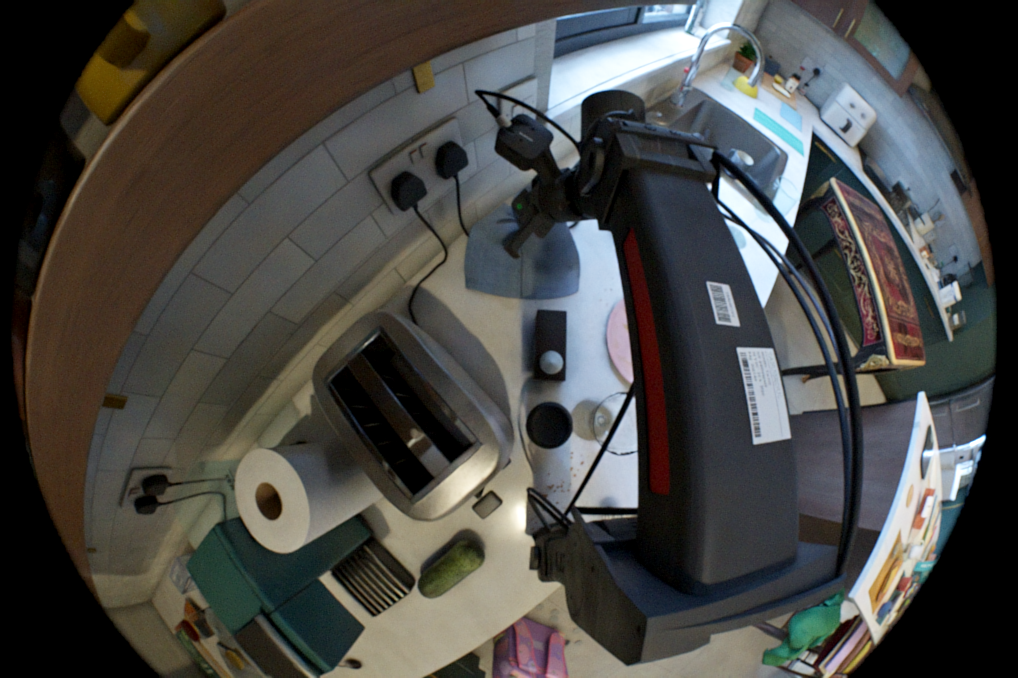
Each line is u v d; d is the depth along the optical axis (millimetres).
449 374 301
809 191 1083
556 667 676
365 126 250
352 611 350
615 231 153
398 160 312
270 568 191
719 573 51
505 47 280
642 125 140
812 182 1030
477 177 467
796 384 1283
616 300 519
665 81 677
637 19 559
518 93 358
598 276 534
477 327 511
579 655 906
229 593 148
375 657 314
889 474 392
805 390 1265
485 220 570
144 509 199
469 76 288
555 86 487
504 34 261
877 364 547
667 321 94
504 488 429
